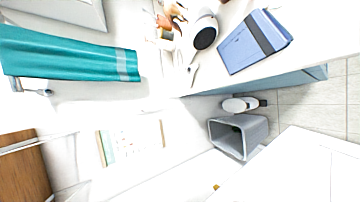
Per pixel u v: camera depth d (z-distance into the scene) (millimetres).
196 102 673
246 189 205
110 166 411
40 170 302
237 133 804
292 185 216
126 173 443
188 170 543
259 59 147
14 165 249
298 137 427
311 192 208
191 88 392
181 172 532
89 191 375
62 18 329
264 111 689
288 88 555
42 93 308
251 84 308
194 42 221
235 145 617
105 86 404
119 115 430
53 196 323
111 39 416
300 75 217
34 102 307
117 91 426
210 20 179
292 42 118
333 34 93
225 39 196
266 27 134
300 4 108
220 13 207
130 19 456
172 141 571
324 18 96
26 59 246
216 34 203
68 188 343
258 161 282
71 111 351
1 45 229
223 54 207
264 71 150
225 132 783
